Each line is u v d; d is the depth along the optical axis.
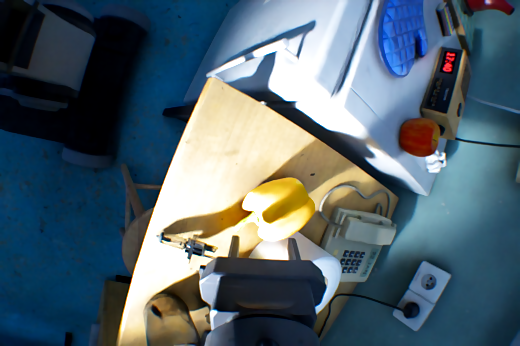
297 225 0.328
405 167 0.440
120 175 0.945
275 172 0.394
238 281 0.192
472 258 0.420
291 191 0.314
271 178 0.393
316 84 0.282
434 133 0.350
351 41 0.290
